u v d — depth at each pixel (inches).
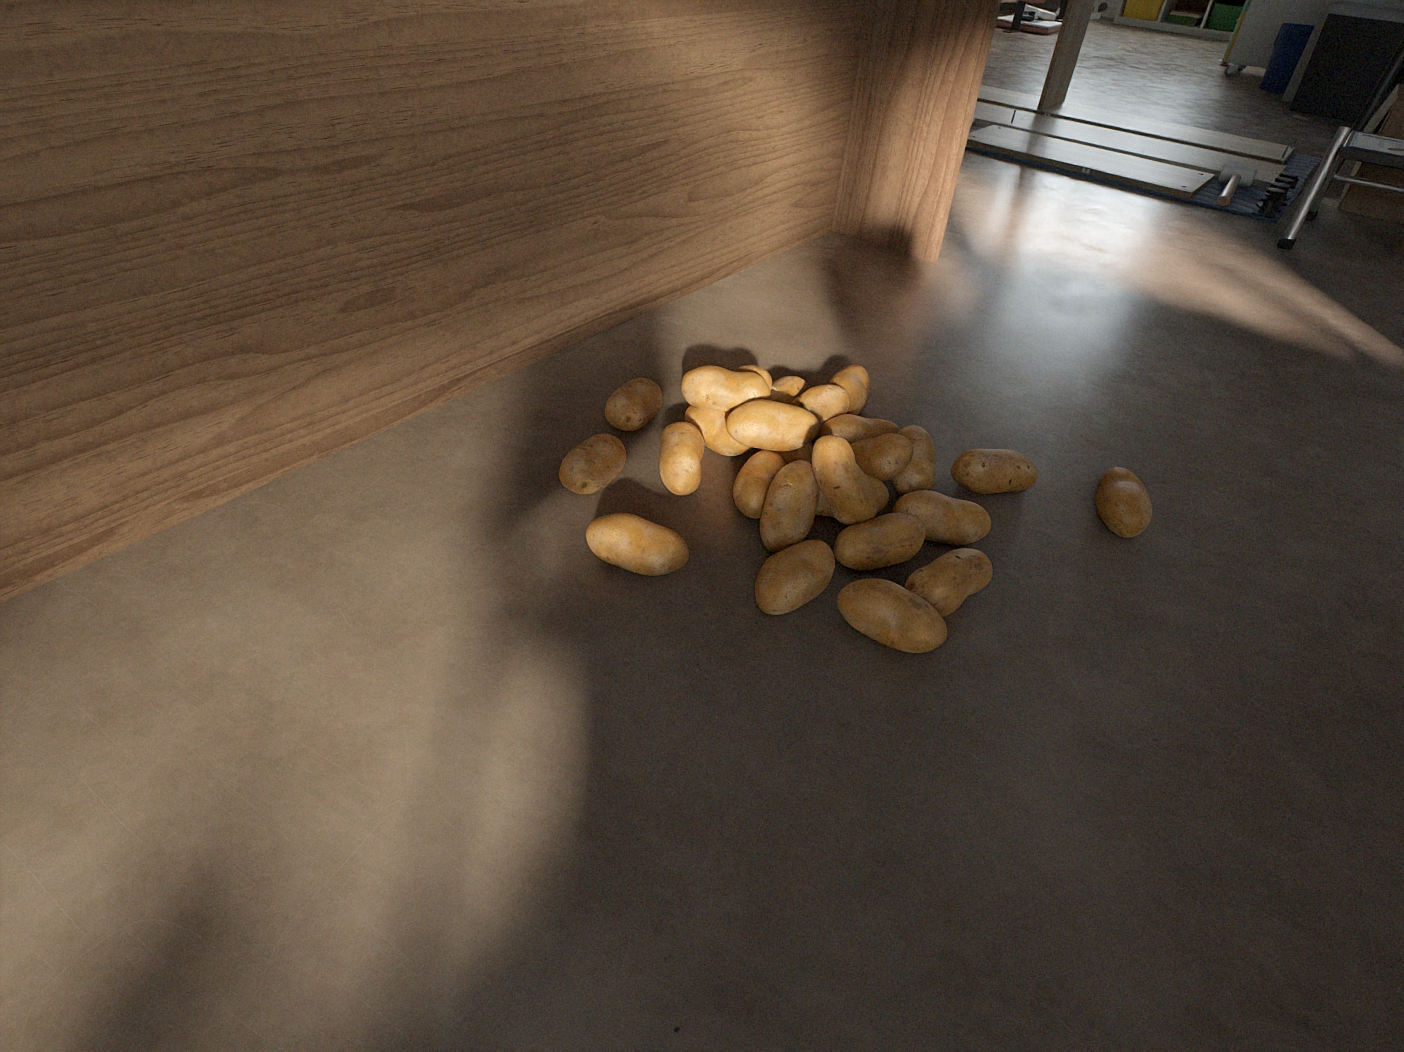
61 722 28.49
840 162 70.83
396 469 41.52
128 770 27.23
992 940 24.86
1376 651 36.11
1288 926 25.87
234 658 31.27
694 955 23.90
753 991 23.24
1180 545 41.20
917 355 55.95
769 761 29.39
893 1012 23.06
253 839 25.68
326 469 41.10
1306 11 155.83
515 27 40.08
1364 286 73.58
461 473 41.64
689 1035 22.23
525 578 35.93
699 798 28.00
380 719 29.58
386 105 36.58
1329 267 77.05
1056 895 26.14
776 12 55.42
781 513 37.34
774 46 56.81
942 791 28.90
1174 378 56.08
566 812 27.23
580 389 49.10
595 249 51.27
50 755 27.46
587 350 53.08
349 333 39.99
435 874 25.23
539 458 43.17
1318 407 54.23
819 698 31.82
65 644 31.20
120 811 26.08
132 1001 21.88
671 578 36.61
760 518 38.33
